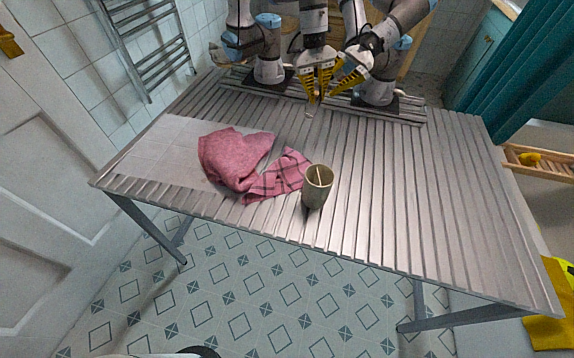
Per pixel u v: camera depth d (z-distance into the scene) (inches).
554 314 18.71
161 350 39.17
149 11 43.68
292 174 26.09
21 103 26.31
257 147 26.75
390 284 47.63
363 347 40.76
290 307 44.13
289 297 45.21
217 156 24.85
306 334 41.56
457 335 40.22
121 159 26.93
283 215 23.11
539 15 33.13
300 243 21.86
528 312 20.63
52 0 32.22
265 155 27.52
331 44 95.40
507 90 36.53
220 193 24.39
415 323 36.87
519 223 23.85
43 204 31.56
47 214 32.35
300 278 47.52
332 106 34.33
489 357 33.29
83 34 36.94
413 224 23.18
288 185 25.23
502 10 62.87
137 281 45.70
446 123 34.04
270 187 24.64
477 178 27.87
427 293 46.88
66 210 34.71
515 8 59.49
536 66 32.91
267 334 41.28
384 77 30.29
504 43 38.93
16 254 30.04
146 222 33.09
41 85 27.61
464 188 26.43
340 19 87.32
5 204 27.24
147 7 43.58
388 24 20.18
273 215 23.06
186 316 42.41
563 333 24.71
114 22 41.32
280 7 94.76
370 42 20.98
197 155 27.64
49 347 37.09
